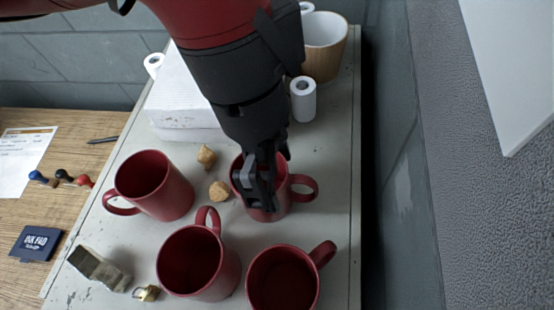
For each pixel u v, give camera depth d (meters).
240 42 0.202
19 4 0.180
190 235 0.370
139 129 0.571
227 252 0.345
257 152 0.286
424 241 0.252
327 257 0.381
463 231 0.183
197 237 0.383
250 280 0.320
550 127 0.116
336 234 0.417
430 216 0.242
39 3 0.185
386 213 0.415
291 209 0.445
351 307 0.367
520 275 0.128
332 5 0.647
